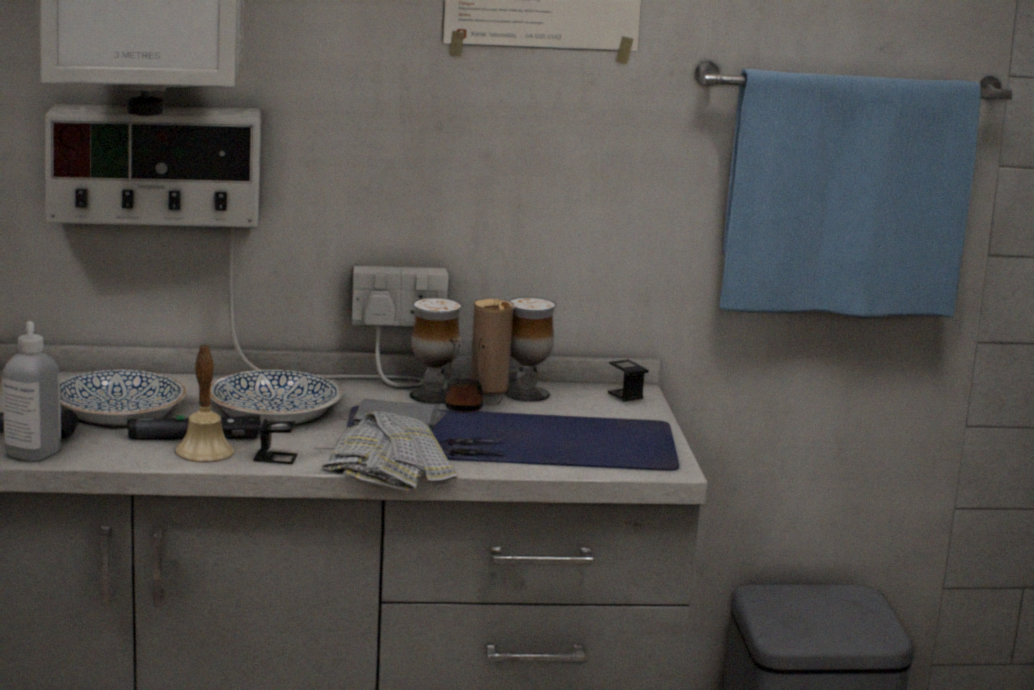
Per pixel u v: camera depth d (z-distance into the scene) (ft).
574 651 9.287
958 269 10.028
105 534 8.810
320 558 9.034
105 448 8.988
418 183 9.917
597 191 10.011
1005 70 9.991
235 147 9.487
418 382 10.139
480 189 9.955
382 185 9.904
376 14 9.628
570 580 9.178
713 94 9.903
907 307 10.087
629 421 9.696
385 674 9.250
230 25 8.499
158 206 9.547
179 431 9.118
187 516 8.912
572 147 9.927
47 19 8.417
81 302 9.957
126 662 9.118
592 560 9.041
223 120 9.442
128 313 9.998
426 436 9.046
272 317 10.072
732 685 10.456
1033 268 10.350
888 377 10.473
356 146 9.829
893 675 9.943
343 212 9.931
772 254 9.933
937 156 9.847
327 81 9.713
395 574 9.091
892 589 10.879
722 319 10.287
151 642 9.096
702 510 10.622
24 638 9.035
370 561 9.060
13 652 9.053
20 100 9.603
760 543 10.715
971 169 9.869
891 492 10.689
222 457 8.929
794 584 10.814
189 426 8.940
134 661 9.157
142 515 8.892
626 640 9.303
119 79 8.530
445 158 9.889
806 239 9.942
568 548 9.125
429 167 9.896
